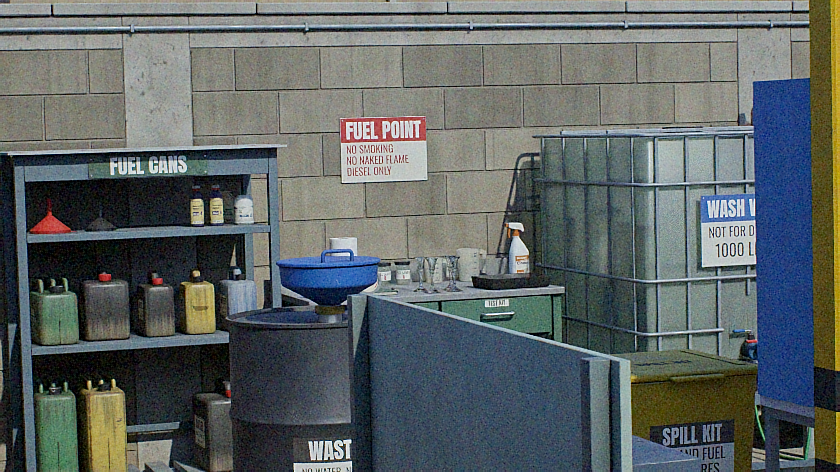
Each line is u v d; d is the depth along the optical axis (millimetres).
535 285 8094
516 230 8362
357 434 3313
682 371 5799
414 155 8594
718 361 6014
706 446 5855
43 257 8066
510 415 2664
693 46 9040
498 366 2701
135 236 7611
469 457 2837
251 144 8179
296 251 8438
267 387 5470
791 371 5235
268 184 7789
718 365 5917
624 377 2303
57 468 7630
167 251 8242
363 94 8505
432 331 2976
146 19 8159
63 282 7688
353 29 8473
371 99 8519
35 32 8005
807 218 5123
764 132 5306
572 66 8837
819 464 4761
